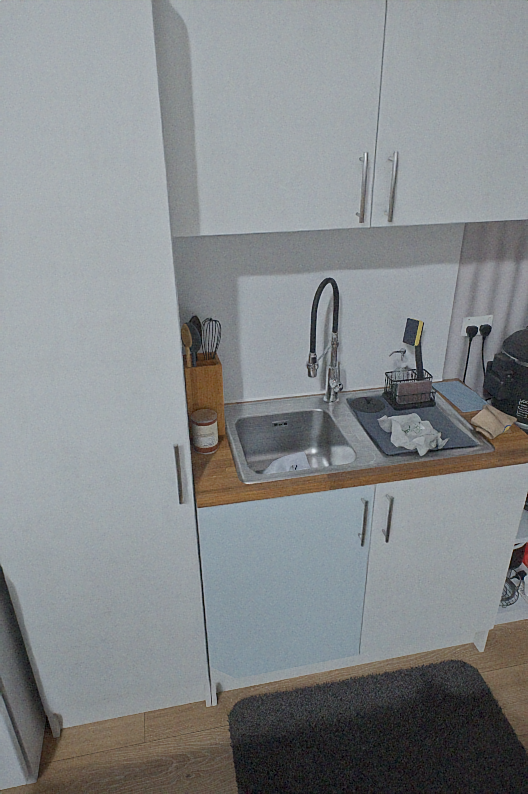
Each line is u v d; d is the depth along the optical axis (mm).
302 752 1719
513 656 2030
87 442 1319
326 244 1726
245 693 1911
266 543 1573
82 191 1078
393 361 1964
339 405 1869
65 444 1309
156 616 1611
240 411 1839
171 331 1240
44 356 1206
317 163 1317
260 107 1239
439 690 1903
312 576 1668
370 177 1357
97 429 1309
